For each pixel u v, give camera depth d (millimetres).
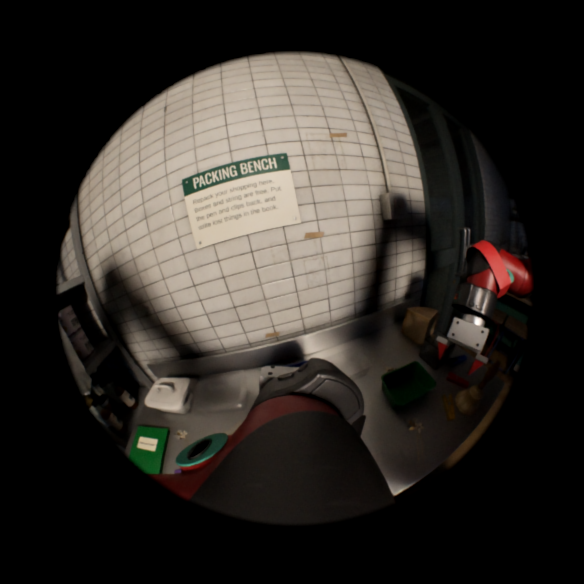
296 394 99
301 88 235
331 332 512
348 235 439
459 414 167
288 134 304
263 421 64
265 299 460
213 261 393
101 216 240
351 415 96
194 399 380
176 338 447
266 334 503
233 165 310
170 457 177
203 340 469
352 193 395
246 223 372
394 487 100
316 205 393
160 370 445
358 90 239
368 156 357
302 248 429
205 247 376
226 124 259
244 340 497
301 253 433
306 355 526
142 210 290
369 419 267
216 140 274
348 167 364
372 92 247
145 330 411
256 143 301
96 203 213
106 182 203
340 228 427
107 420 178
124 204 262
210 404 366
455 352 327
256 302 458
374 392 331
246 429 59
